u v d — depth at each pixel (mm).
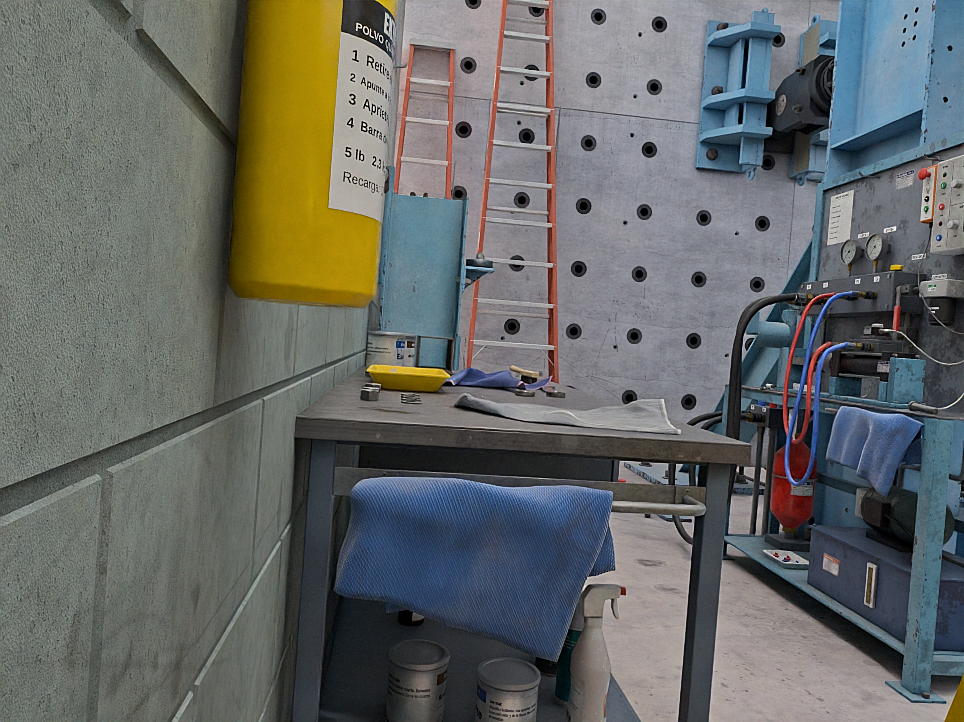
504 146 5341
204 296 495
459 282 2880
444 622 946
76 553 320
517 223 5183
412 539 945
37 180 263
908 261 2662
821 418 3563
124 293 353
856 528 2611
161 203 396
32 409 272
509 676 1207
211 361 526
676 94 5913
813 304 2962
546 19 5689
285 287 500
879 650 2297
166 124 395
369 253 533
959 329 2394
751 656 2174
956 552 3203
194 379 486
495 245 5788
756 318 3370
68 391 301
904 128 3157
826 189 3201
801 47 5980
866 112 3484
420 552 947
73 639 324
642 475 5147
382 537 935
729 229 5994
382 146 539
